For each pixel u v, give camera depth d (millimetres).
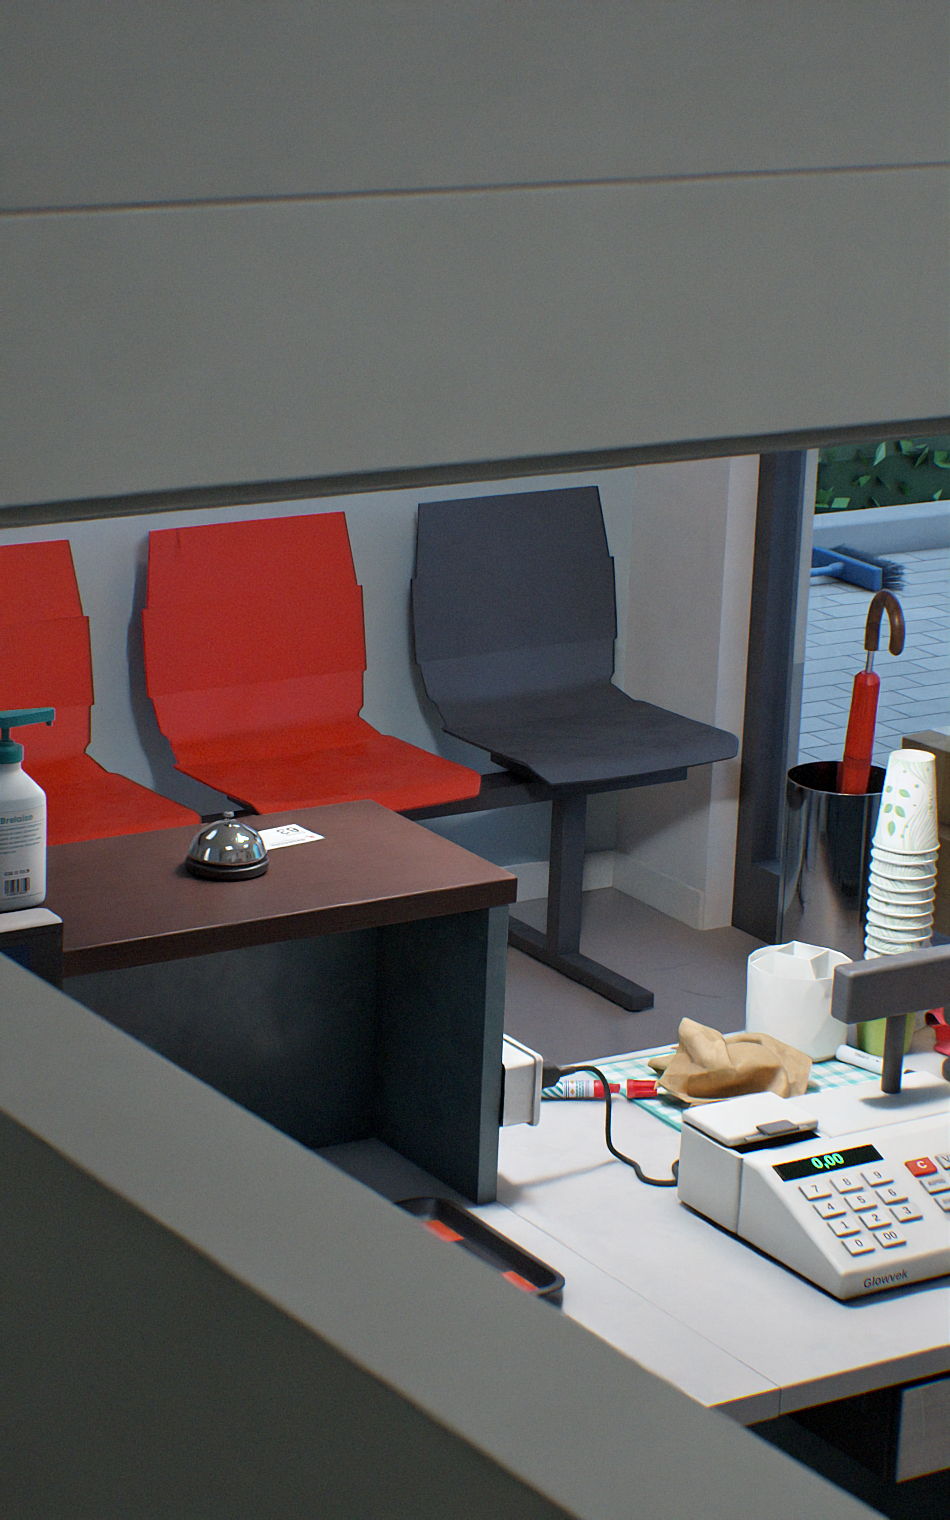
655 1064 4344
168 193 1111
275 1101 4081
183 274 1107
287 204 1120
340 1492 601
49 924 3517
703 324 1213
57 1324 678
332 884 3855
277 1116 4088
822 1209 3840
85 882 3832
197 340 1116
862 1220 3844
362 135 1141
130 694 6688
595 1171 4091
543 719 6864
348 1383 594
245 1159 668
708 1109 3986
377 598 6914
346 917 3802
